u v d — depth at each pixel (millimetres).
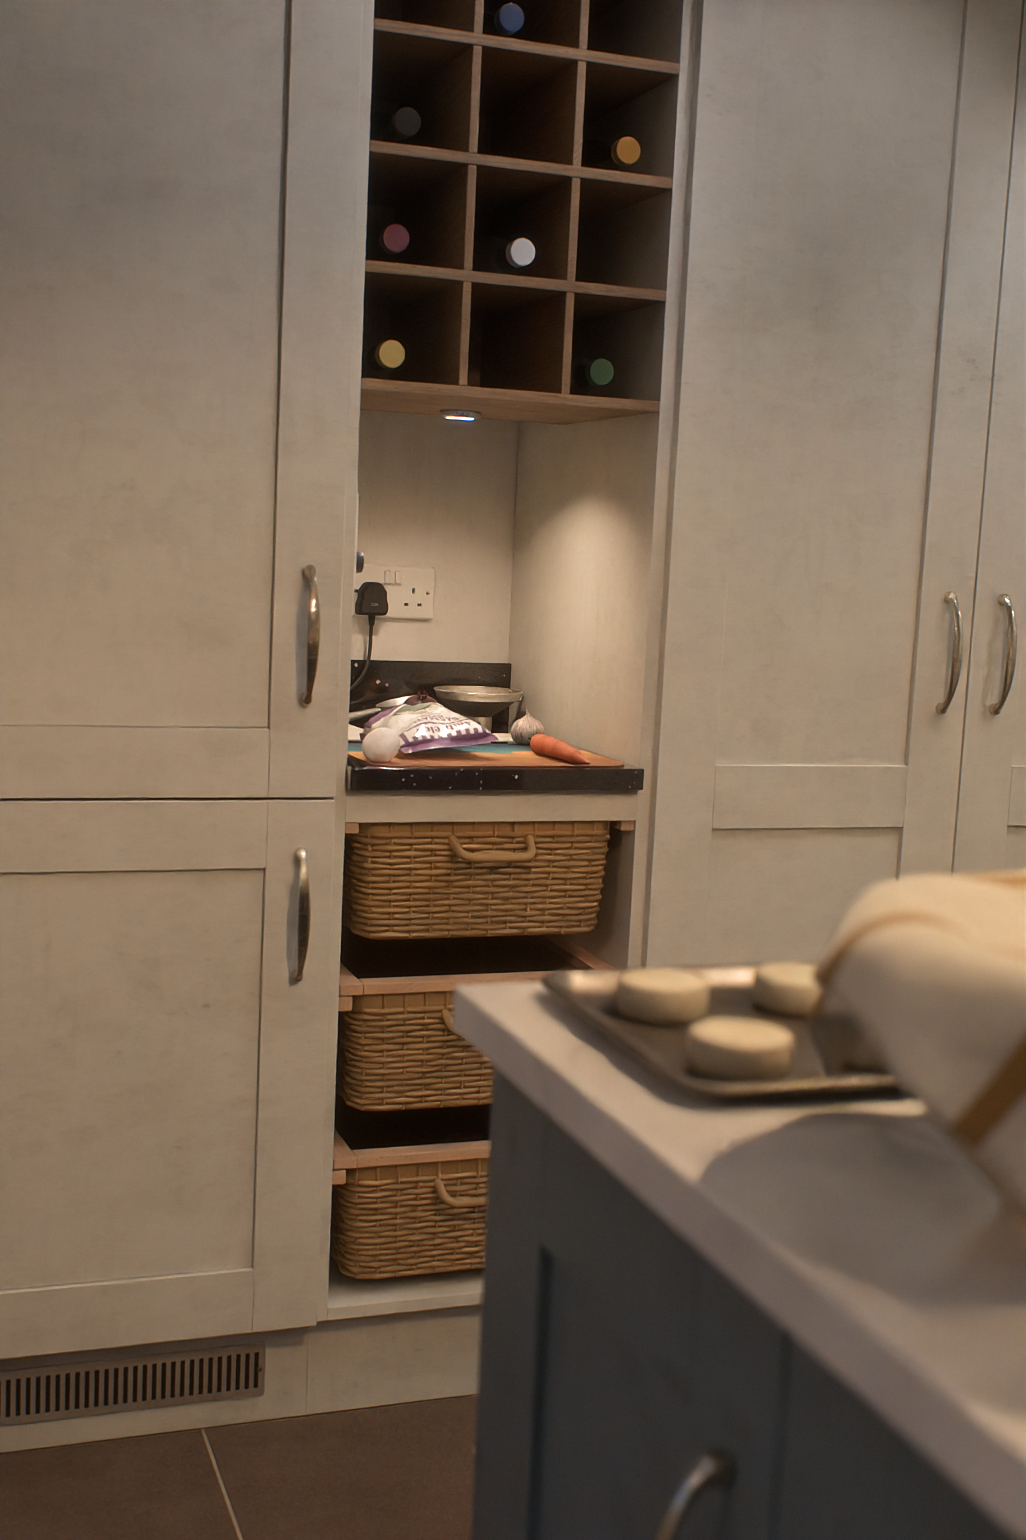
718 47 2291
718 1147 853
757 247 2357
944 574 2515
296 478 2186
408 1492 2239
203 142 2100
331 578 2218
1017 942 775
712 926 2478
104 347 2095
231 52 2096
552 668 2732
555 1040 1024
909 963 701
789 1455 774
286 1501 2205
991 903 820
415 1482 2264
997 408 2506
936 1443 618
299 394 2172
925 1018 681
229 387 2150
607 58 2264
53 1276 2232
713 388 2356
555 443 2721
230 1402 2382
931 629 2521
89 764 2150
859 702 2507
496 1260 1144
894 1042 690
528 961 2730
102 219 2074
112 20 2047
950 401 2479
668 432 2364
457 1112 2919
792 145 2353
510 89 2414
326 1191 2353
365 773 2269
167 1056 2242
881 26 2372
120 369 2104
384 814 2306
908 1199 796
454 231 2277
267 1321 2330
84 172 2060
